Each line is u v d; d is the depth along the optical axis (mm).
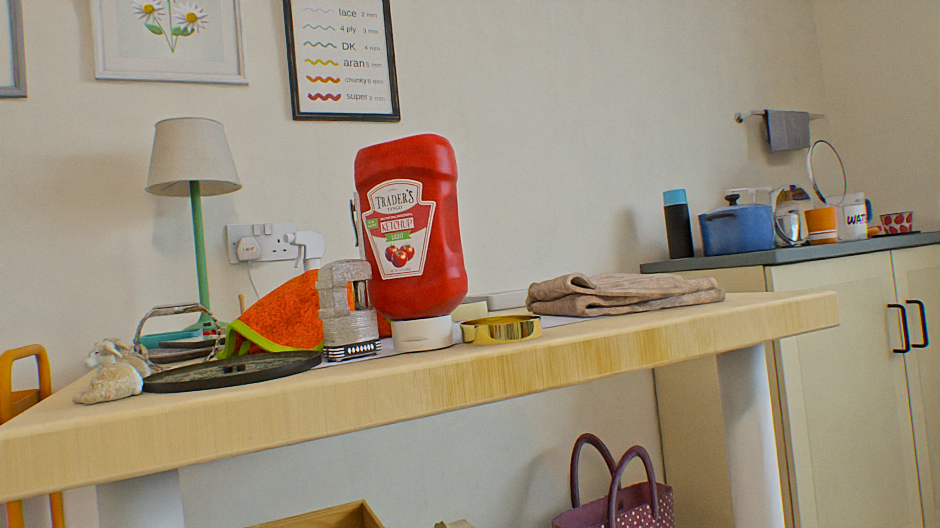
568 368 428
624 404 1627
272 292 526
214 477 1173
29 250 1072
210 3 1235
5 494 281
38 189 1086
